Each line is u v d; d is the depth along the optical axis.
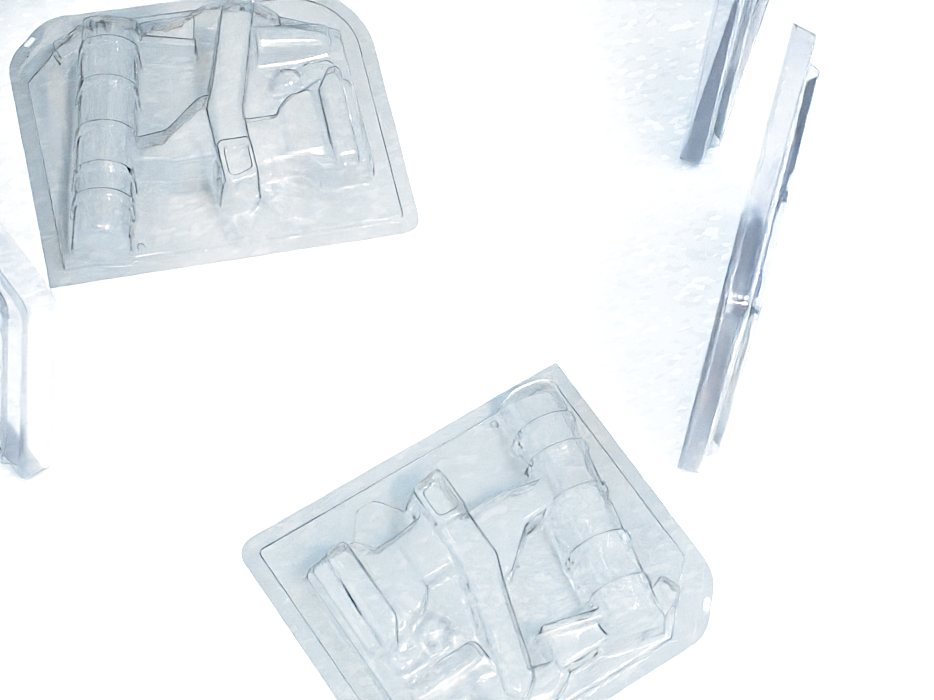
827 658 1.621
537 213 1.742
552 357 1.695
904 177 1.784
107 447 1.635
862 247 1.756
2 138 1.726
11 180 1.712
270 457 1.643
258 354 1.674
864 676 1.618
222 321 1.682
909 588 1.648
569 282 1.721
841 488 1.674
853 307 1.734
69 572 1.596
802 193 1.770
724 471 1.671
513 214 1.740
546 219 1.740
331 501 1.633
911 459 1.688
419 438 1.659
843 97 1.808
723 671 1.610
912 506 1.673
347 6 1.800
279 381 1.667
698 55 1.811
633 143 1.774
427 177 1.746
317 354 1.679
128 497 1.621
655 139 1.777
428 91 1.776
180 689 1.570
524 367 1.690
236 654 1.583
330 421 1.658
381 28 1.795
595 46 1.806
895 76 1.820
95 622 1.583
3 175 1.714
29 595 1.586
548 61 1.797
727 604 1.630
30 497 1.615
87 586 1.593
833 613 1.635
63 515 1.612
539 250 1.729
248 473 1.637
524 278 1.719
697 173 1.768
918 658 1.627
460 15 1.806
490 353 1.692
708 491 1.663
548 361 1.693
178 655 1.579
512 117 1.773
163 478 1.629
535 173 1.756
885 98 1.811
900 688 1.617
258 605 1.598
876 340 1.725
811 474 1.676
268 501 1.630
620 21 1.817
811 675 1.615
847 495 1.672
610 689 1.597
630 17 1.820
